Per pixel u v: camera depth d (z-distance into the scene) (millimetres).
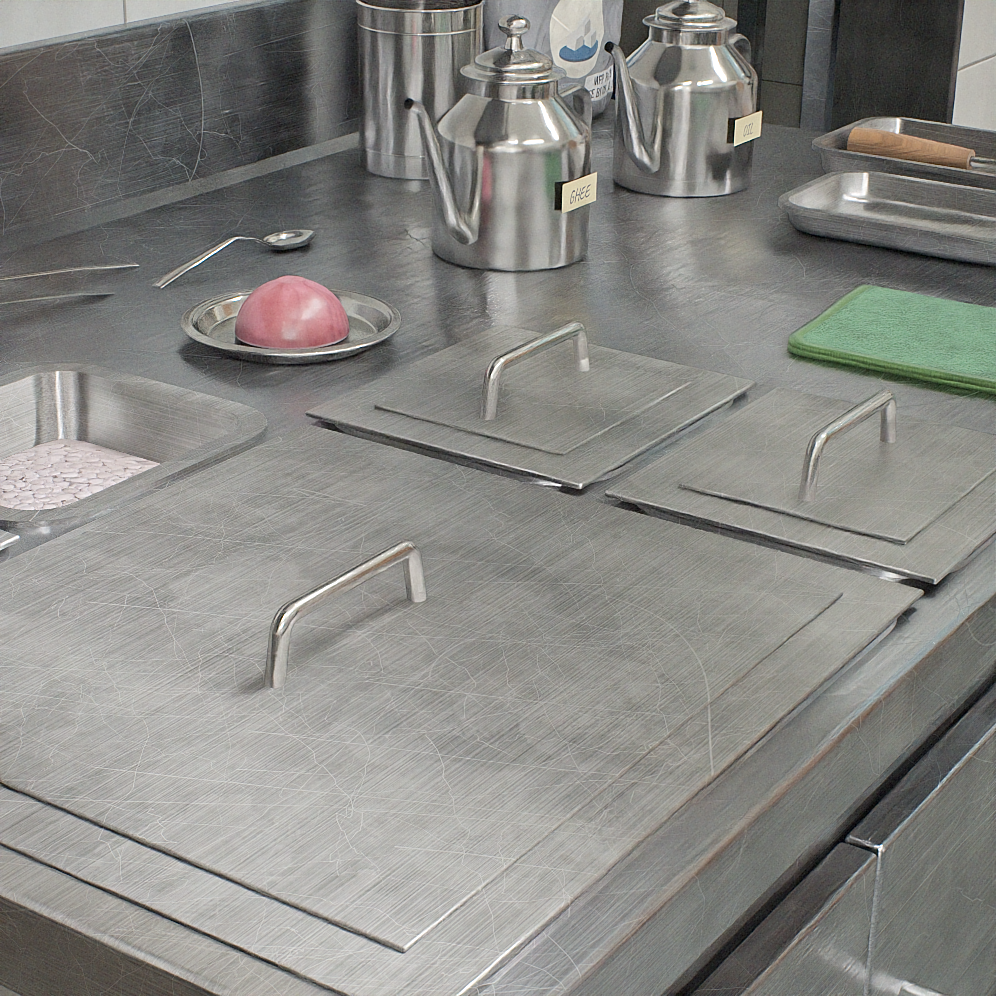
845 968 826
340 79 1559
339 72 1556
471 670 781
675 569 868
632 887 663
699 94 1431
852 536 907
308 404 1063
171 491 939
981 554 907
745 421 1036
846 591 855
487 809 690
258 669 779
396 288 1250
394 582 851
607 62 1673
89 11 1363
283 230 1363
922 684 821
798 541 901
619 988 643
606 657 793
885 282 1280
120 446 1091
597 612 829
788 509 929
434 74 1463
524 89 1265
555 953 630
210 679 771
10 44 1312
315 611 825
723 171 1459
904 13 2644
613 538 896
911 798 868
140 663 781
